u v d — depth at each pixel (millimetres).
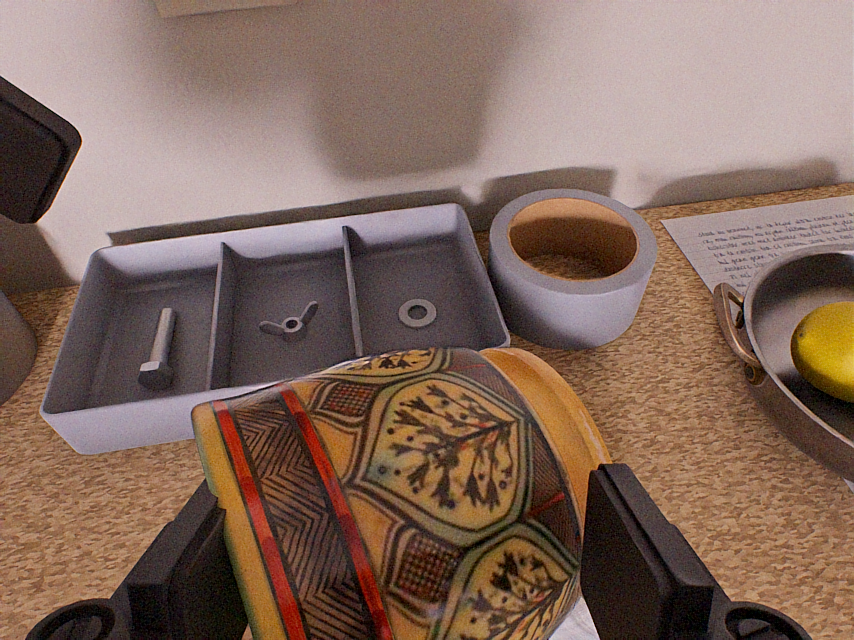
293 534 101
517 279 320
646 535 93
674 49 347
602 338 340
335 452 111
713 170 424
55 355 351
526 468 120
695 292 374
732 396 319
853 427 301
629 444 301
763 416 310
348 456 111
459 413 122
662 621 83
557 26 325
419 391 125
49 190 130
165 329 344
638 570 91
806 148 424
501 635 113
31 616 251
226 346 334
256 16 294
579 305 314
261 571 96
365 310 365
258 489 104
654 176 419
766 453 295
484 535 111
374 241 390
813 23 350
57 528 278
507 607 112
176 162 346
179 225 379
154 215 370
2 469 300
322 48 311
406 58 323
